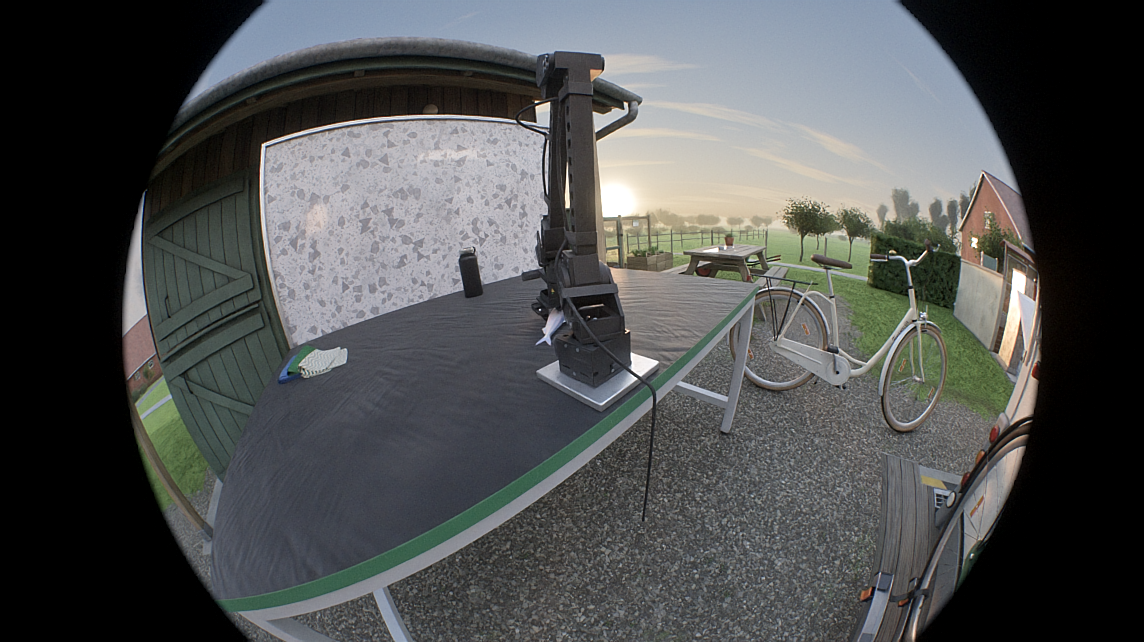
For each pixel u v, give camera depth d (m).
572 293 0.414
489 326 0.798
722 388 1.708
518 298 1.093
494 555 0.798
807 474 0.914
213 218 0.477
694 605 0.542
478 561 0.765
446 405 0.427
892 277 3.289
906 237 7.912
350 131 0.765
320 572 0.114
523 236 1.623
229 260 0.674
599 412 0.389
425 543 0.204
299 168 0.648
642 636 0.470
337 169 0.794
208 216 0.433
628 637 0.473
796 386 1.435
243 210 0.683
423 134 1.032
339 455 0.291
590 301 0.498
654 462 1.219
